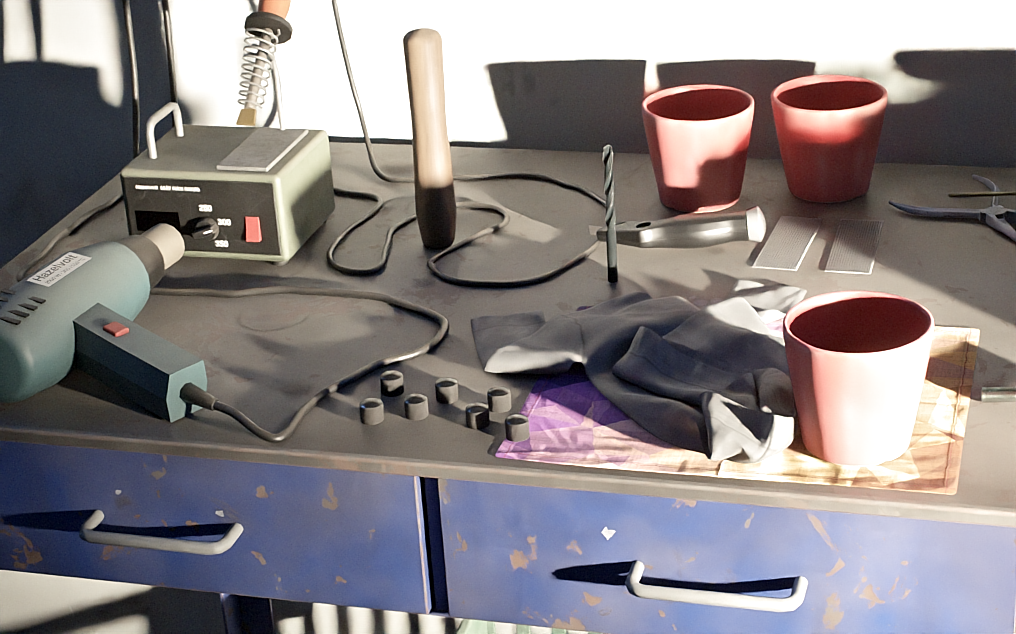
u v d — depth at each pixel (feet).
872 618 4.549
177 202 5.782
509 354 5.043
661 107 6.097
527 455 4.657
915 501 4.364
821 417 4.461
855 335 4.661
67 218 6.281
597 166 6.422
